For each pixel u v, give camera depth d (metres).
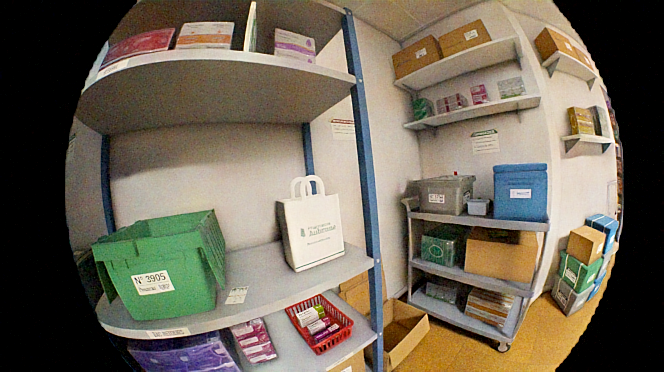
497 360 0.504
